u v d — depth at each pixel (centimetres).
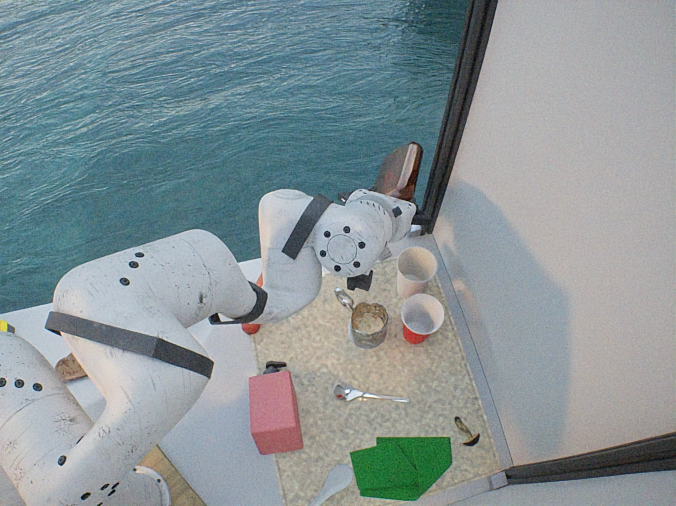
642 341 37.5
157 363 27.6
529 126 51.7
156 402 27.4
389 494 73.0
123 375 26.9
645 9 27.7
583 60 37.7
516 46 49.1
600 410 46.1
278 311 48.2
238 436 79.0
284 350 87.1
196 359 29.9
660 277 33.9
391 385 83.4
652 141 31.6
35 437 25.4
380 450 76.9
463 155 74.2
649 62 29.2
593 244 44.0
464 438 77.9
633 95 32.3
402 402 81.7
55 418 27.2
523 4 44.4
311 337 88.4
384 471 74.4
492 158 63.9
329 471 75.5
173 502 71.2
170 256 35.4
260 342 87.9
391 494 73.0
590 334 47.1
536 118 49.6
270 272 52.3
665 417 34.3
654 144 31.4
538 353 61.0
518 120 53.9
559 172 47.7
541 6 41.3
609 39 33.0
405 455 76.6
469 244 80.3
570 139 44.0
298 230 49.4
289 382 75.8
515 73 51.3
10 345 29.4
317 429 79.4
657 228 33.3
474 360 85.9
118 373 27.0
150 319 29.6
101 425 25.8
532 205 55.6
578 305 48.9
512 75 52.1
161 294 33.1
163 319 30.5
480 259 76.7
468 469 74.9
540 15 42.1
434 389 82.8
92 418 79.6
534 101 49.0
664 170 30.9
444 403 81.4
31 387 27.8
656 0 26.5
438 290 93.1
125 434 26.3
